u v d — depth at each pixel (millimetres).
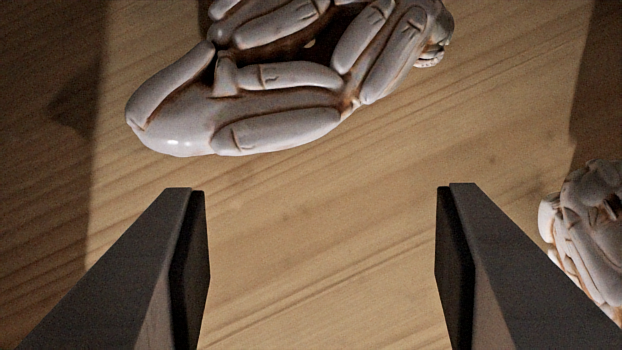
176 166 308
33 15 303
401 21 279
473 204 163
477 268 144
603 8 308
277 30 278
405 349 315
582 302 128
